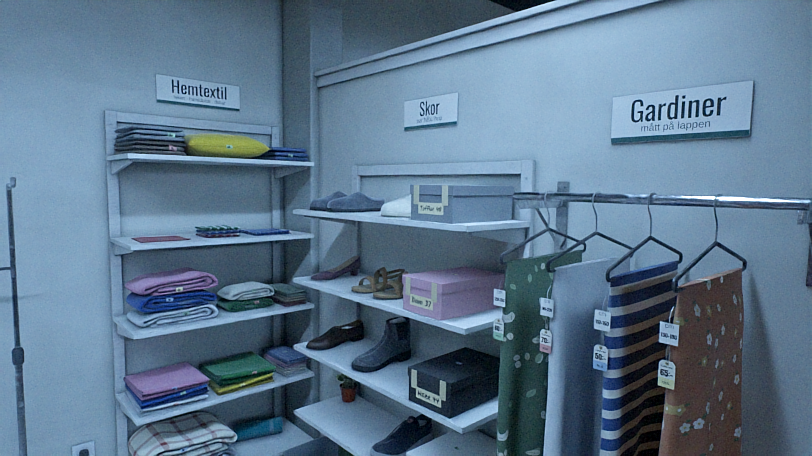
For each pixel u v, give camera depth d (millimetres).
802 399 1129
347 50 3007
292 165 2449
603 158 1450
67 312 2143
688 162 1282
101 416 2260
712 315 996
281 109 2745
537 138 1611
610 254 1448
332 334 2185
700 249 1271
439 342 1990
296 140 2650
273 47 2687
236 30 2546
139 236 2273
